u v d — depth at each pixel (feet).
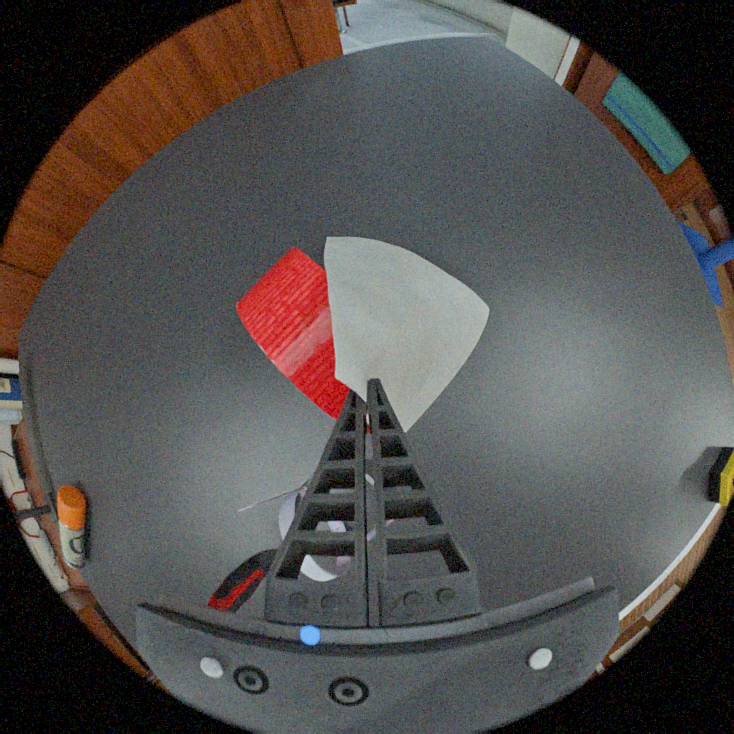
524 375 0.847
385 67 1.005
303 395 0.904
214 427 0.925
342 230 0.936
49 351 1.084
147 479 0.940
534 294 0.862
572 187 0.873
